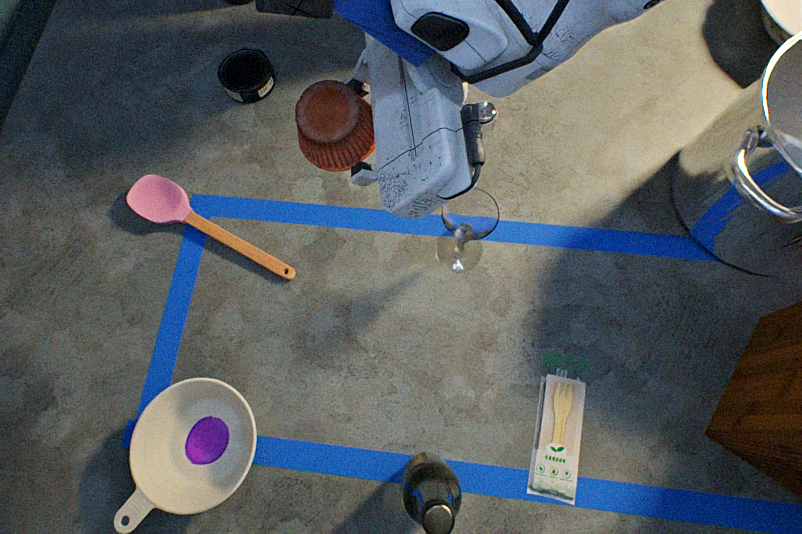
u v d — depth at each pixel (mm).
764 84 492
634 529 539
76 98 756
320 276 647
